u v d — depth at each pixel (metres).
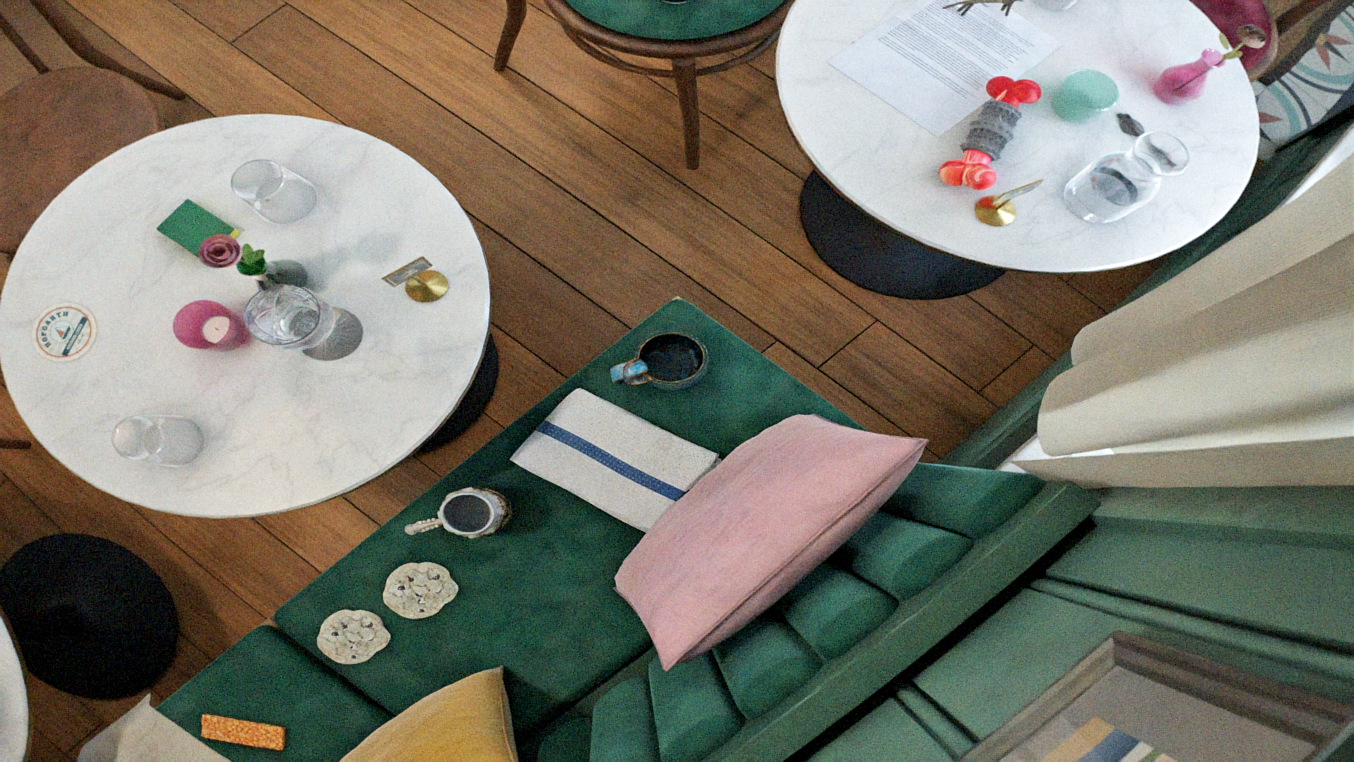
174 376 1.238
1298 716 0.424
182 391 1.236
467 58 2.063
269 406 1.233
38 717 1.896
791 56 1.285
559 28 2.070
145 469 1.224
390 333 1.244
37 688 1.904
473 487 1.419
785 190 2.024
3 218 1.564
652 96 2.050
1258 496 0.726
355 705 1.459
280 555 1.941
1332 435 0.701
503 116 2.046
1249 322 0.708
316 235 1.259
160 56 2.072
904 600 1.034
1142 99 1.279
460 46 2.066
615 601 1.476
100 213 1.265
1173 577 0.756
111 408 1.234
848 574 1.204
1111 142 1.271
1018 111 1.234
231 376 1.238
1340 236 0.624
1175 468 0.808
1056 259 1.252
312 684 1.461
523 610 1.475
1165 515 0.820
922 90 1.278
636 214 2.019
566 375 1.981
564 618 1.474
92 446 1.228
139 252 1.258
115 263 1.257
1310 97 2.054
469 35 2.070
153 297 1.251
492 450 1.504
